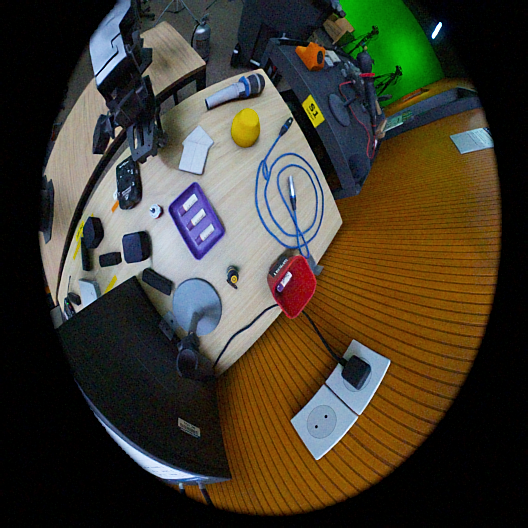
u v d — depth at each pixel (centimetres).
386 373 9.7
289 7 45.9
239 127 26.6
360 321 20.0
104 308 7.9
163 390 9.8
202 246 27.4
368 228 36.2
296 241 37.7
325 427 8.8
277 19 57.4
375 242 30.5
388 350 12.1
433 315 8.4
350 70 44.3
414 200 25.9
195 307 23.9
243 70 113.6
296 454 6.9
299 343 25.6
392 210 32.1
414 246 19.3
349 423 7.4
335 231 44.8
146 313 17.9
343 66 50.5
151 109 13.5
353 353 15.9
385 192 40.3
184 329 23.6
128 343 9.5
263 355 28.3
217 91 29.2
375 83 236.8
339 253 38.9
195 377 12.9
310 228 39.2
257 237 33.1
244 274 31.5
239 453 8.5
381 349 13.2
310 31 62.9
